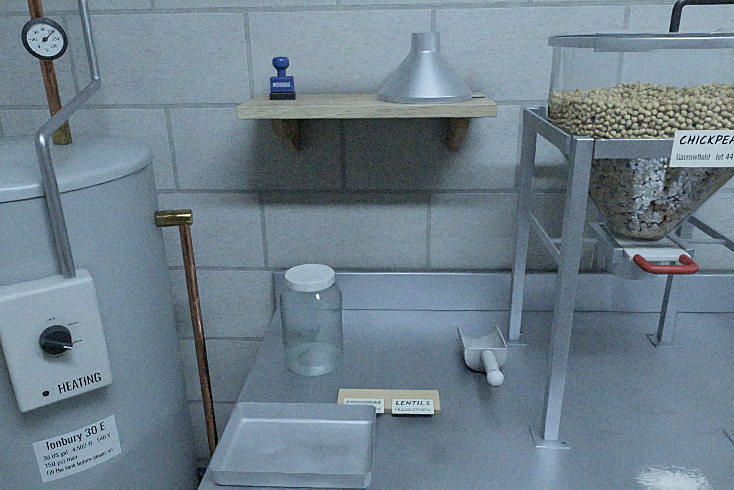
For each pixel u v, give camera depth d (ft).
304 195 4.470
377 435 3.254
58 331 2.877
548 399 3.084
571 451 3.108
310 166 4.387
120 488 3.557
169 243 4.667
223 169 4.429
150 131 4.353
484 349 3.733
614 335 4.261
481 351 3.740
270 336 4.324
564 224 2.788
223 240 4.635
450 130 4.083
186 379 5.119
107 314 3.246
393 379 3.770
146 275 3.492
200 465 5.451
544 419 3.157
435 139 4.269
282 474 2.843
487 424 3.330
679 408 3.441
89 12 4.076
